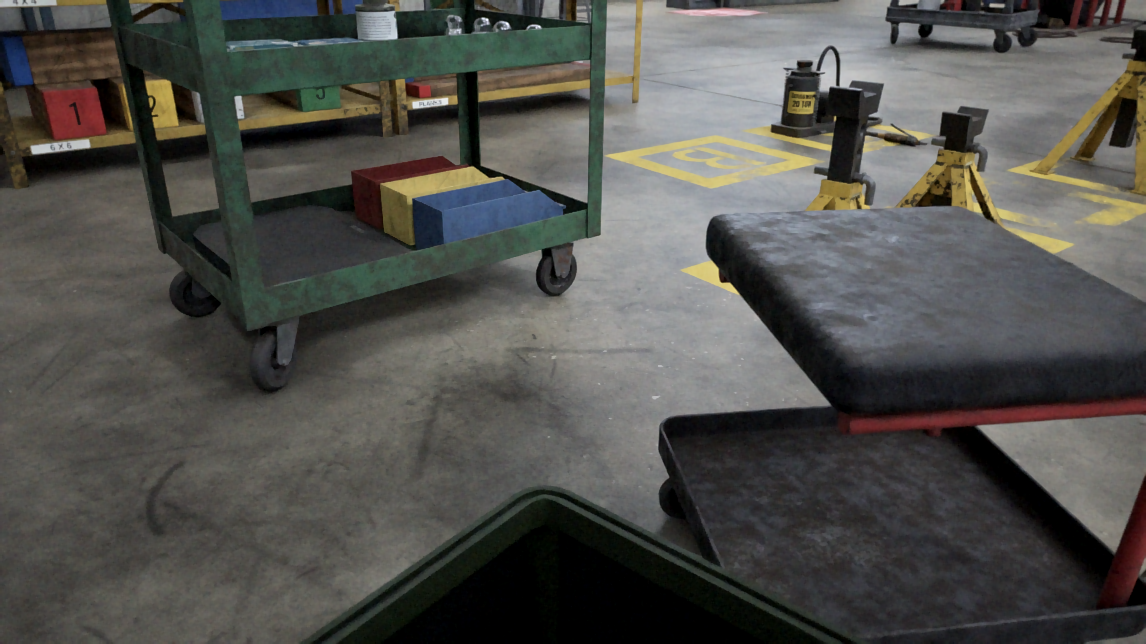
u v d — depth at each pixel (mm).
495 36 1361
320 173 2569
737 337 1542
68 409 1284
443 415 1280
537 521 677
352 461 1166
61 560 976
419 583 581
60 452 1178
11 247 1939
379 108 2986
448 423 1259
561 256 1668
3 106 2292
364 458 1173
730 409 1306
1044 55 5462
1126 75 2522
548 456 1182
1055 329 652
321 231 1555
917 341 630
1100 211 2293
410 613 583
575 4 3906
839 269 766
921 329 650
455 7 1797
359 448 1195
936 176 1986
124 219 2137
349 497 1091
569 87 3480
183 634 875
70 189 2380
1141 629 770
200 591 932
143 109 1468
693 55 5267
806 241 836
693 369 1426
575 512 656
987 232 869
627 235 2064
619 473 1146
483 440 1218
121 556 983
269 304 1260
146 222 2116
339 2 3250
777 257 793
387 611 562
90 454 1174
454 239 1497
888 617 786
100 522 1039
